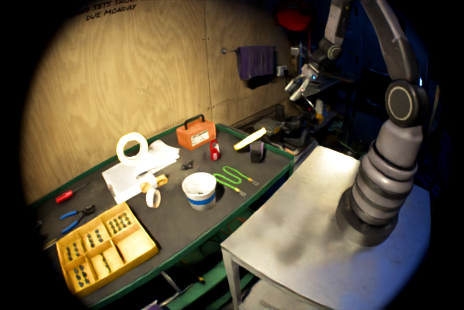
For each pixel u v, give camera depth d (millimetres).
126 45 665
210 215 525
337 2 367
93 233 434
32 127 437
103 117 710
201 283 641
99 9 485
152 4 653
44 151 512
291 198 567
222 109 1233
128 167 719
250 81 1331
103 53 601
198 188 586
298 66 1634
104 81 656
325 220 484
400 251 332
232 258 447
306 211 519
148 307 323
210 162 734
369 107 3721
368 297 261
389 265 312
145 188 601
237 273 537
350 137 2592
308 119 1534
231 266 481
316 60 522
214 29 960
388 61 281
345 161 701
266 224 494
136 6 605
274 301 708
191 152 796
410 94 241
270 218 511
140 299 541
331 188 586
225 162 731
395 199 313
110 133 759
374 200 352
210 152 728
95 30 524
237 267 515
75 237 394
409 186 302
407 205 459
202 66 1007
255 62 1168
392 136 302
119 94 733
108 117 728
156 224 494
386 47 271
